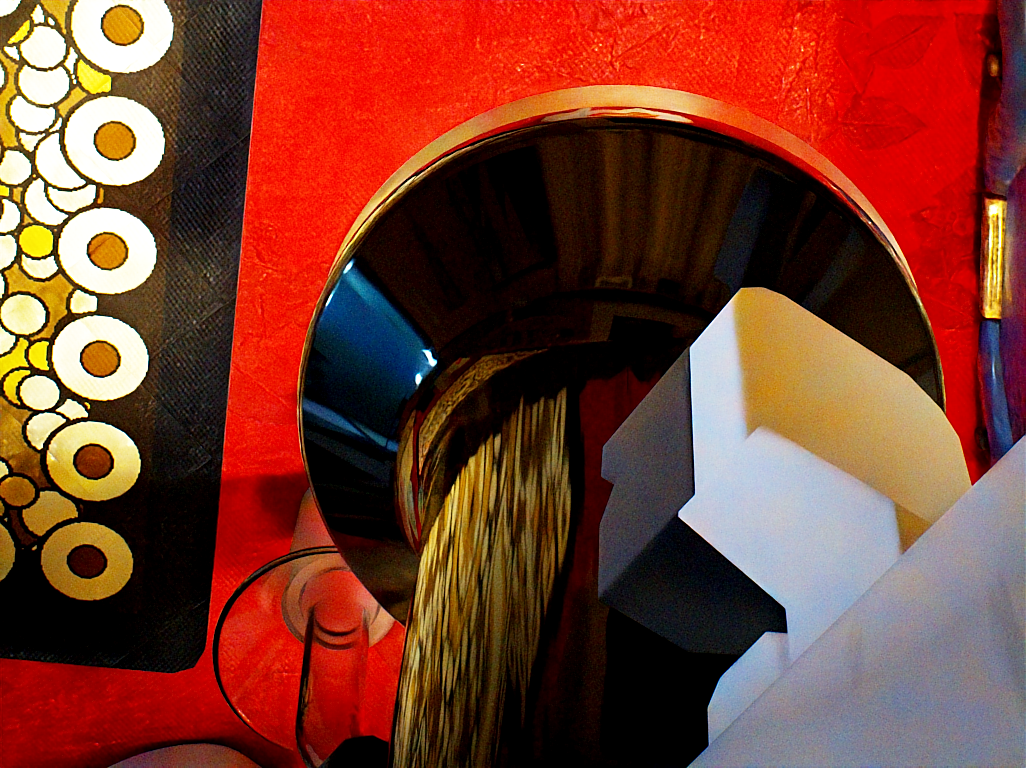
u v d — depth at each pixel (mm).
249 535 374
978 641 58
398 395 159
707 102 167
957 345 368
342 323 163
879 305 159
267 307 360
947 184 358
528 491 130
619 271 154
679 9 346
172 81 342
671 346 149
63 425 361
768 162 159
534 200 157
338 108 349
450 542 131
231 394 365
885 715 60
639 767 102
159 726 386
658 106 163
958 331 367
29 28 338
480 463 138
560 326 151
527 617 116
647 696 107
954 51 350
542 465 133
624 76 349
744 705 83
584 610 115
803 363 113
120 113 343
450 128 351
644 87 168
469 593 122
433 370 157
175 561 370
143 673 382
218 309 355
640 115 160
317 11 343
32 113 343
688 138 158
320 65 346
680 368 116
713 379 110
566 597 117
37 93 342
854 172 357
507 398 145
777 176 158
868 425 112
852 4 347
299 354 363
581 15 345
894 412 115
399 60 347
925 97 353
